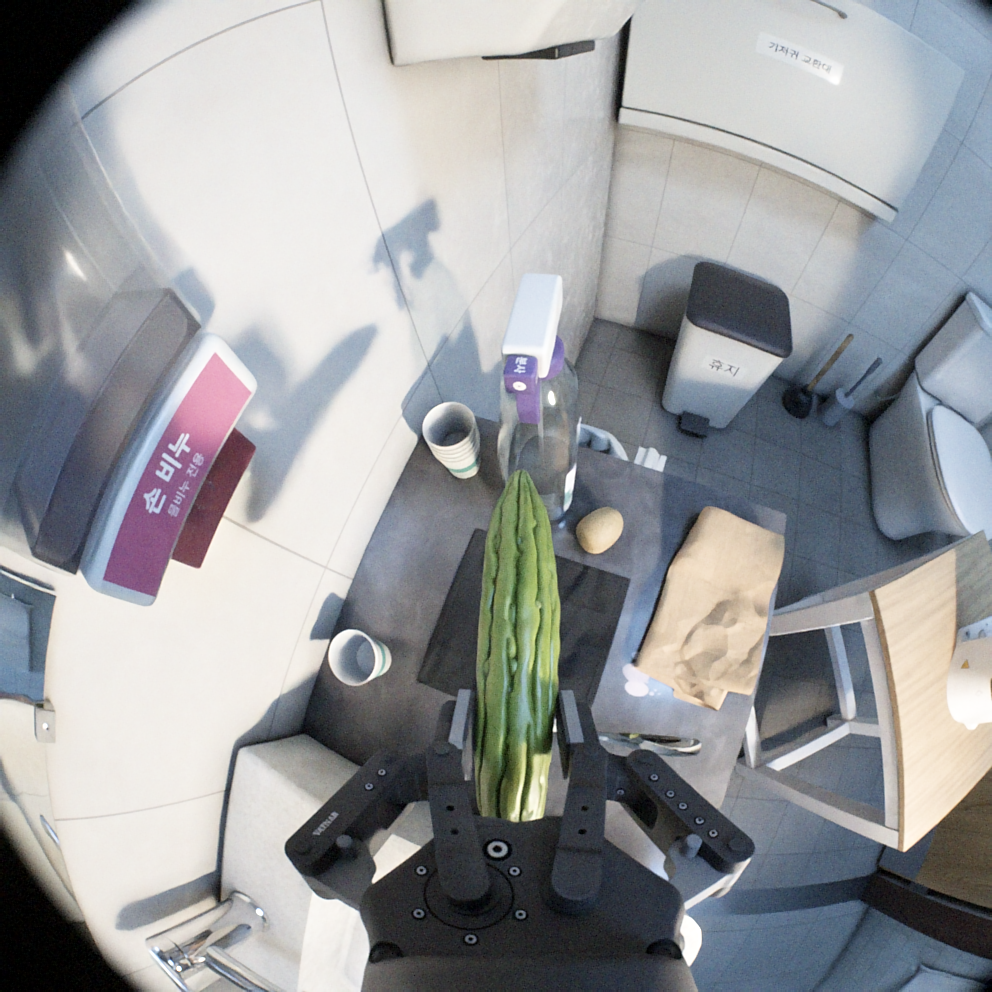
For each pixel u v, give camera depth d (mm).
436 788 96
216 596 209
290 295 207
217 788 197
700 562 400
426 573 409
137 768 115
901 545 1194
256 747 240
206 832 168
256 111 102
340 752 329
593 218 943
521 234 543
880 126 428
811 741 836
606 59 505
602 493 448
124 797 93
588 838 81
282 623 292
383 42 137
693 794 100
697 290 978
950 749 328
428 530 427
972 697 317
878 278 877
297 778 233
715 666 358
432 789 95
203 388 97
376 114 184
